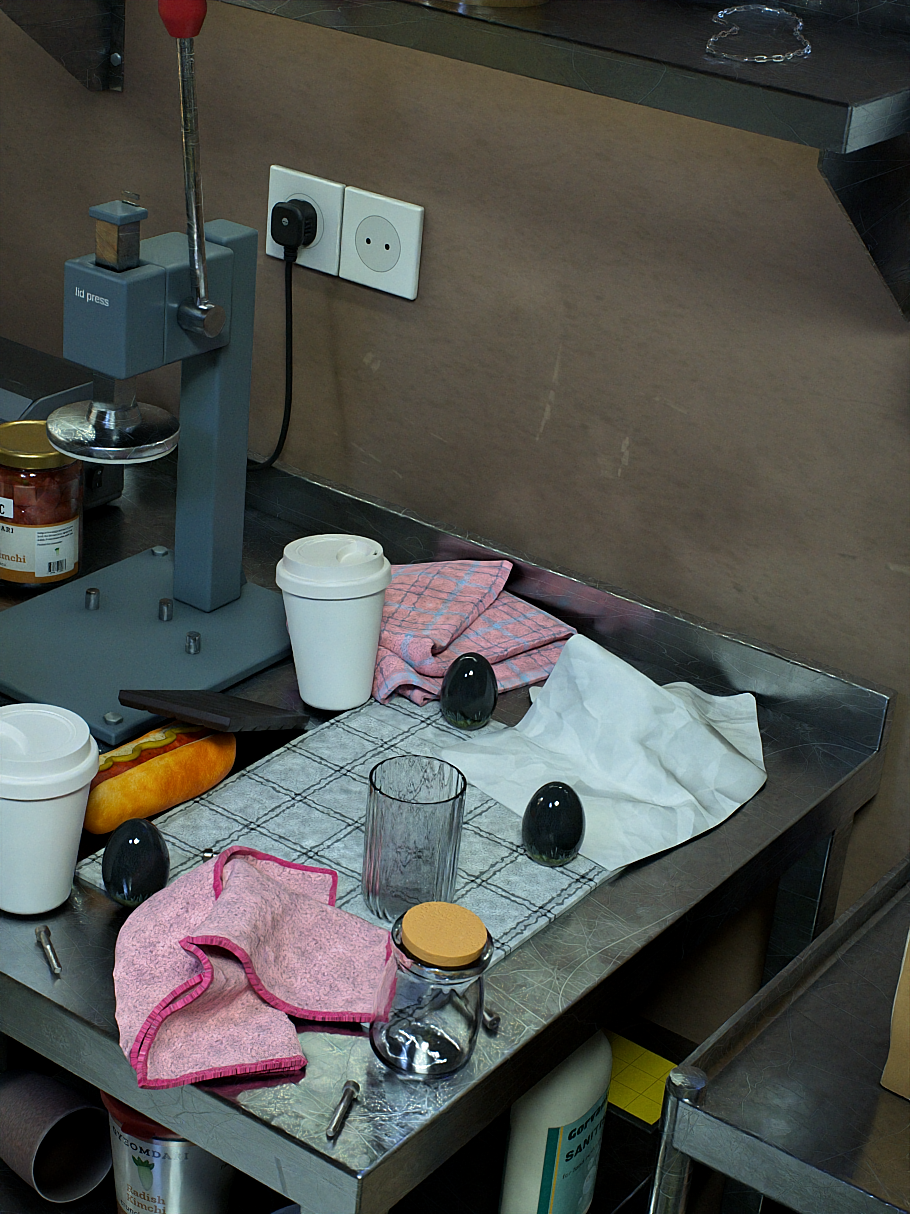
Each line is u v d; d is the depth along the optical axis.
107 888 1.487
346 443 2.076
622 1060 1.971
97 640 1.824
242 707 1.684
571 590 1.927
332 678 1.747
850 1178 1.367
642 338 1.850
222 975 1.358
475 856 1.595
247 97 2.015
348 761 1.700
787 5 1.677
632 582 1.934
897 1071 1.441
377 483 2.069
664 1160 1.412
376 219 1.961
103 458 1.692
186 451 1.837
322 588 1.707
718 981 2.018
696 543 1.882
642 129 1.788
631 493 1.905
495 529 2.004
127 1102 1.390
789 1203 1.360
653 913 1.557
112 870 1.476
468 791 1.676
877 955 1.588
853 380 1.748
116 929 1.482
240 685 1.802
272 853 1.575
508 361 1.937
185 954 1.429
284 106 1.994
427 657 1.783
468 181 1.903
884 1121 1.420
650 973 1.546
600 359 1.881
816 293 1.743
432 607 1.886
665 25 1.585
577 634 1.751
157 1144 1.639
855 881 1.896
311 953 1.441
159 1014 1.340
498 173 1.882
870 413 1.748
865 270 1.712
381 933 1.478
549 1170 1.703
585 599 1.922
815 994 1.538
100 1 2.060
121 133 2.119
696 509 1.872
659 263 1.818
